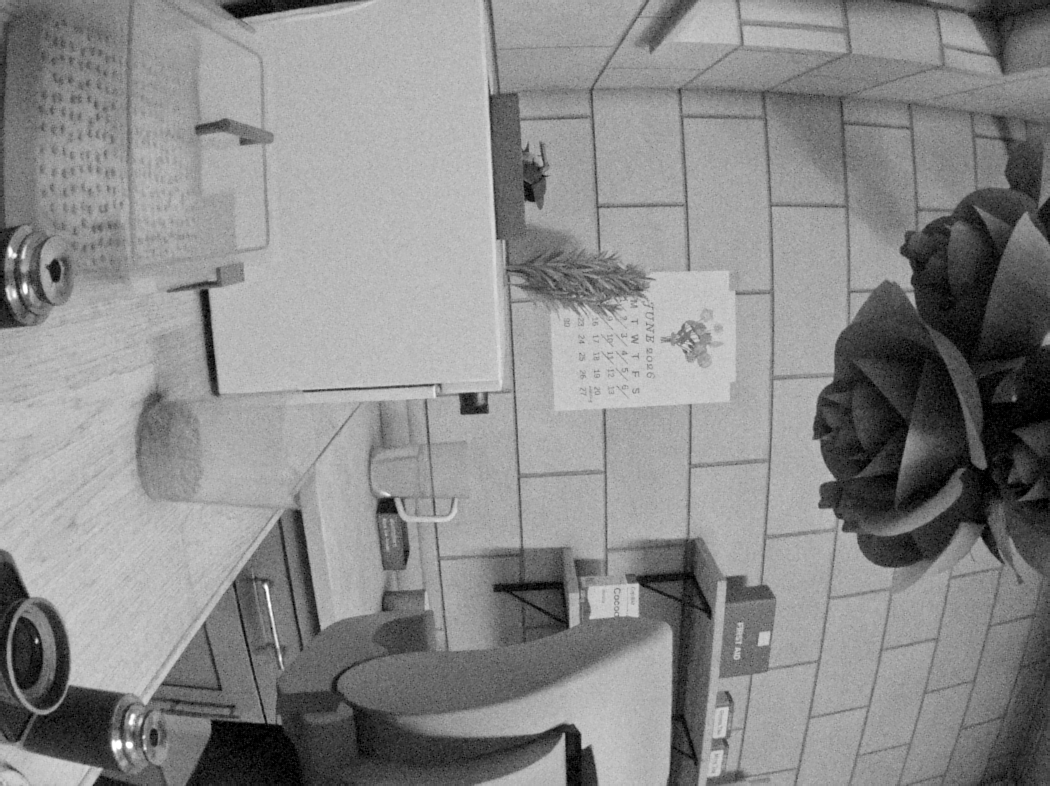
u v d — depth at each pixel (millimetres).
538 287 1521
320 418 1222
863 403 164
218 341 747
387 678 175
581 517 1826
